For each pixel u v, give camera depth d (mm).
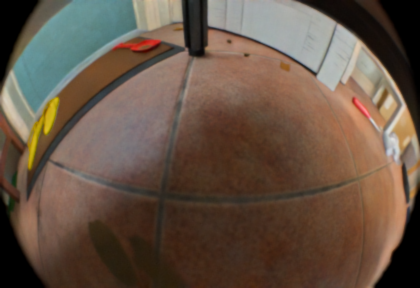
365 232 72
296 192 140
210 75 263
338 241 89
